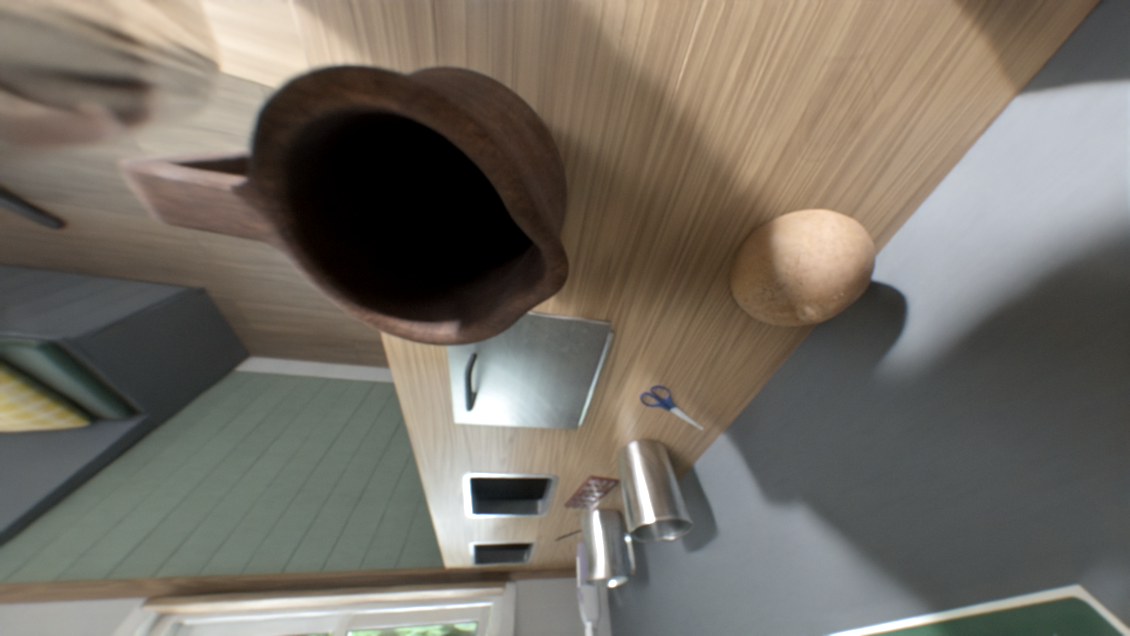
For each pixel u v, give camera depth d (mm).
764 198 278
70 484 924
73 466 940
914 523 268
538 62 206
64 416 933
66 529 868
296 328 1389
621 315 352
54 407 915
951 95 238
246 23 219
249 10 215
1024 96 237
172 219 101
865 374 322
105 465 997
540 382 402
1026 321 222
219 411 1230
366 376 1525
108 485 966
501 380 393
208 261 1162
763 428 448
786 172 265
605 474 609
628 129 235
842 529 325
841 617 315
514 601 946
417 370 382
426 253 191
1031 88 234
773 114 236
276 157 90
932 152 264
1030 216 226
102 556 839
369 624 882
